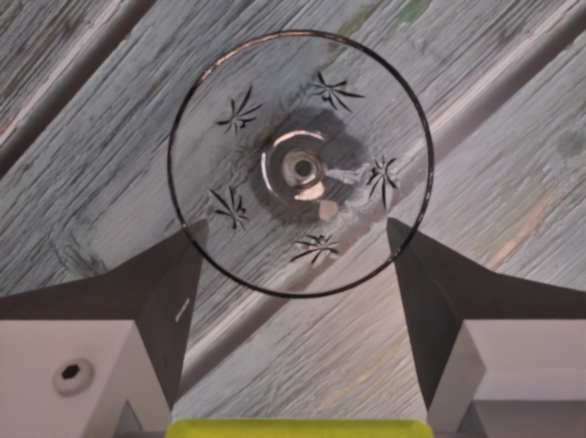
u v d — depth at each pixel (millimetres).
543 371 65
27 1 222
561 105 214
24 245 244
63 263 244
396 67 216
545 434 65
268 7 215
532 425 66
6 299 84
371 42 215
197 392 252
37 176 237
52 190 238
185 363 250
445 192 224
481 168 221
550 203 222
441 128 219
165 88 225
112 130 230
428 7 211
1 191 240
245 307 242
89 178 235
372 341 240
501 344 69
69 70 226
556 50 210
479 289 85
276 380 248
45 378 65
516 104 215
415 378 242
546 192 221
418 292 101
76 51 225
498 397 70
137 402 76
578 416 68
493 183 222
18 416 59
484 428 66
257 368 247
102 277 93
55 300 83
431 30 212
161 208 235
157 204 235
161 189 234
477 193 224
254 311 242
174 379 99
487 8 209
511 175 221
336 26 215
